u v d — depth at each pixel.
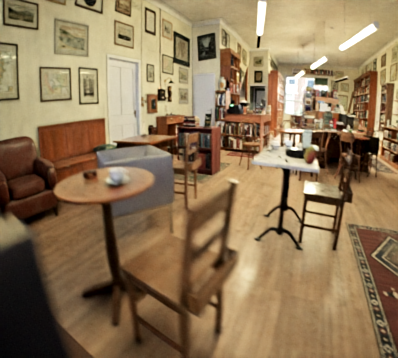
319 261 1.856
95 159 3.707
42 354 0.210
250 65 10.246
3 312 0.171
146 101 5.473
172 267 1.089
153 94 5.532
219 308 1.219
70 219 2.615
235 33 7.880
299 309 1.386
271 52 10.260
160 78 5.844
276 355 1.091
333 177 4.299
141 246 2.154
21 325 0.188
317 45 8.230
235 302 1.500
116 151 2.506
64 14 3.112
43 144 3.136
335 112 5.435
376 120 7.727
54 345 0.227
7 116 2.556
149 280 0.995
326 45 7.997
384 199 3.102
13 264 0.183
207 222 0.891
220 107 7.180
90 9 3.550
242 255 2.022
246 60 9.675
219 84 6.777
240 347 1.165
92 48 3.796
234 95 7.599
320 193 2.011
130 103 5.090
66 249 2.015
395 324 1.098
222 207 0.990
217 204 0.934
